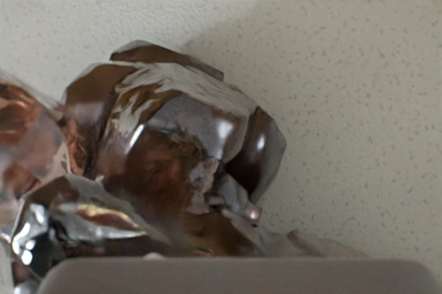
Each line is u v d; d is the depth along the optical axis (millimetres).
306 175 261
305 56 260
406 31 257
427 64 257
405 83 258
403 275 95
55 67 268
